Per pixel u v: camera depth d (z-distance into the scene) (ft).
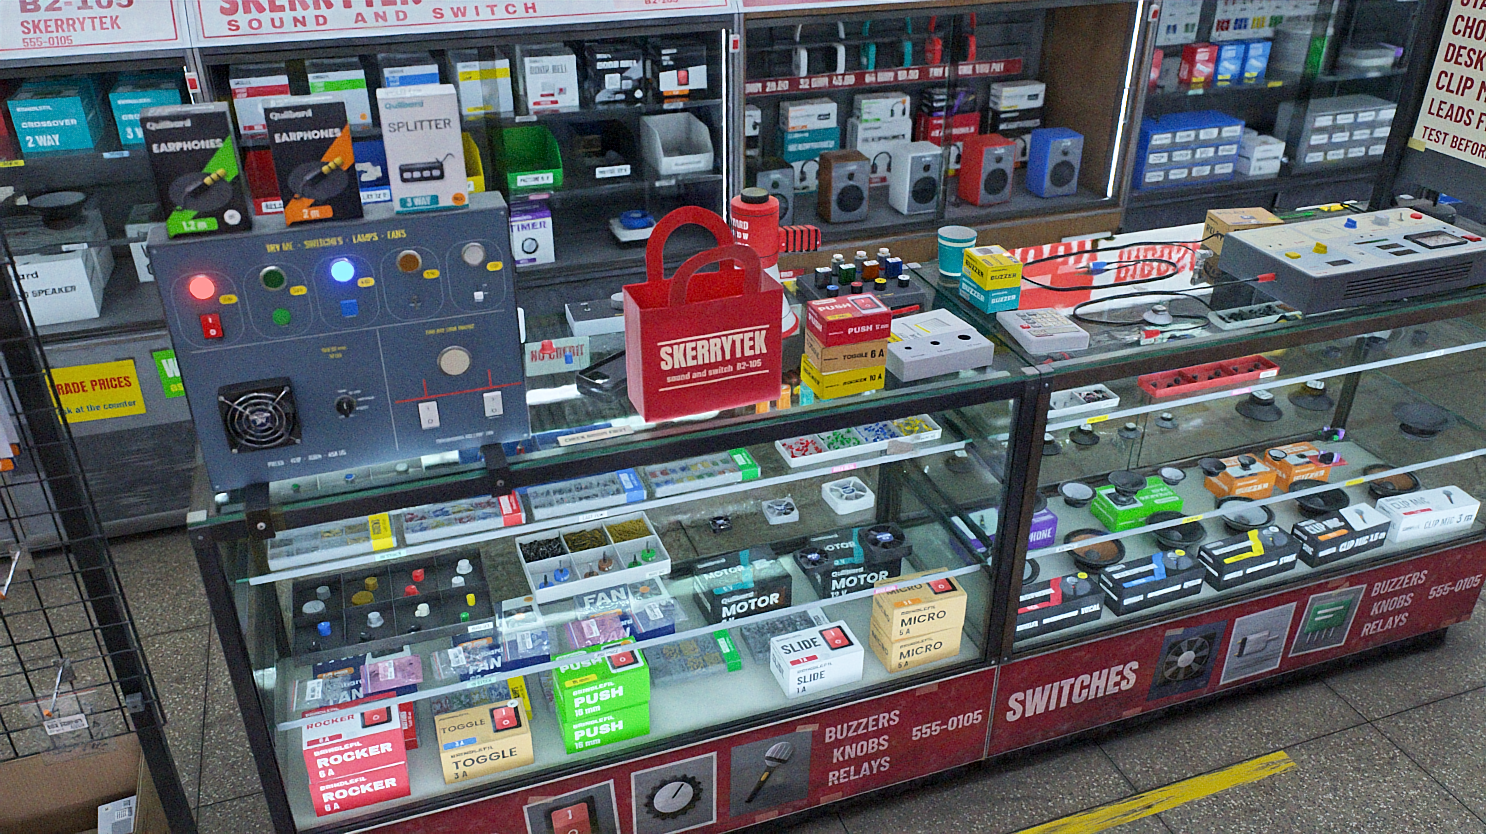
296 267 4.833
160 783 5.946
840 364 5.903
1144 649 7.692
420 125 4.774
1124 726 8.201
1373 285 6.950
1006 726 7.578
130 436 9.625
